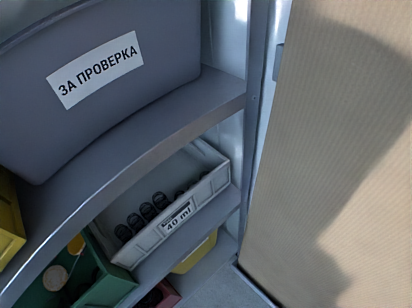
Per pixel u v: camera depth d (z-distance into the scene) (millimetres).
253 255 821
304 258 533
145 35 183
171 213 500
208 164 630
